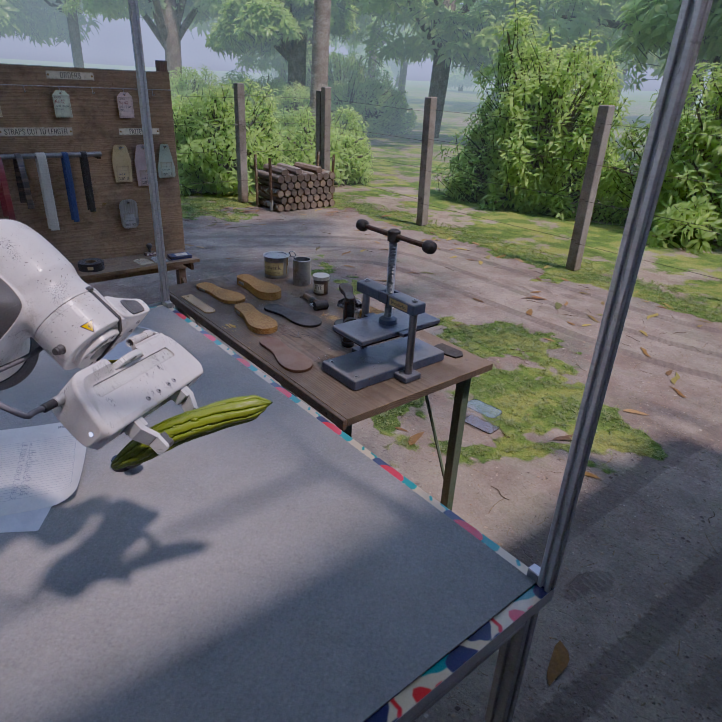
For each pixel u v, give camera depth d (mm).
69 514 971
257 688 712
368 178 9192
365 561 904
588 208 5094
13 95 2520
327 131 7696
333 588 854
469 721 1545
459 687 1629
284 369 1621
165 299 1830
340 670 738
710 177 6369
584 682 1662
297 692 710
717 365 3629
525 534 2191
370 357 1646
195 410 688
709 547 2176
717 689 1665
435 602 840
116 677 718
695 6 544
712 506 2392
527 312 4311
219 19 14948
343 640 777
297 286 2260
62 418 603
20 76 2512
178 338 1619
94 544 913
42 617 790
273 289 2127
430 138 6322
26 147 2618
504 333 3945
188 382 731
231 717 679
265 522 972
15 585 836
